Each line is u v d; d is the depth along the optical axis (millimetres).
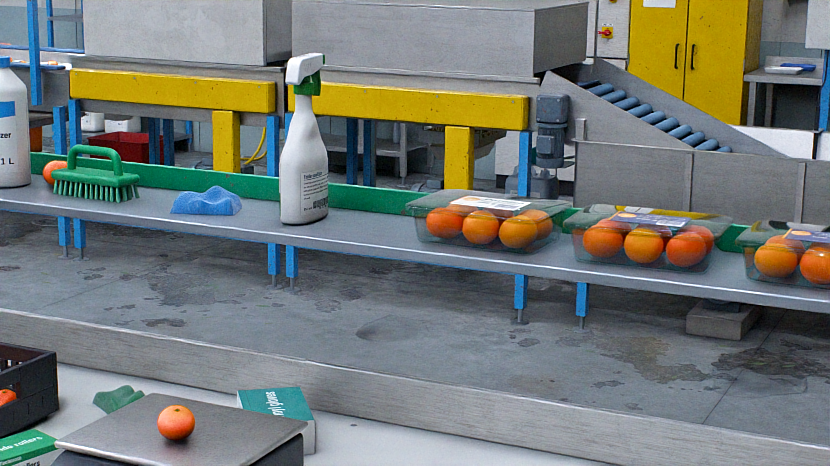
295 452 2095
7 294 6337
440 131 6523
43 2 10792
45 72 6880
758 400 5038
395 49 6035
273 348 5580
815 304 1776
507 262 1956
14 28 10970
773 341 5769
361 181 9281
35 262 6942
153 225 2217
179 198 2255
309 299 6322
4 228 7705
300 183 2153
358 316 6056
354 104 6097
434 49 5953
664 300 6388
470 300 6342
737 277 1882
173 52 6530
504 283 6656
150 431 2061
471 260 1979
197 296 6347
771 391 5139
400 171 9102
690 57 8189
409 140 9629
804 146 6088
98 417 2371
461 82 5928
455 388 2289
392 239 2083
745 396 5080
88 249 7235
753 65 8301
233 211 2240
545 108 5682
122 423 2093
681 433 2130
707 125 6218
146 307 6153
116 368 2601
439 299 6352
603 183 5689
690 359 5511
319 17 6168
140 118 10367
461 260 1986
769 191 5396
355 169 7113
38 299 6260
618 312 6176
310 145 2165
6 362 2392
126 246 7314
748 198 5438
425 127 9554
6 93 2404
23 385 2277
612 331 5882
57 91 6901
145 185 2474
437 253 2002
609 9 8510
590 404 4971
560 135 5699
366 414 2376
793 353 5608
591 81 6357
